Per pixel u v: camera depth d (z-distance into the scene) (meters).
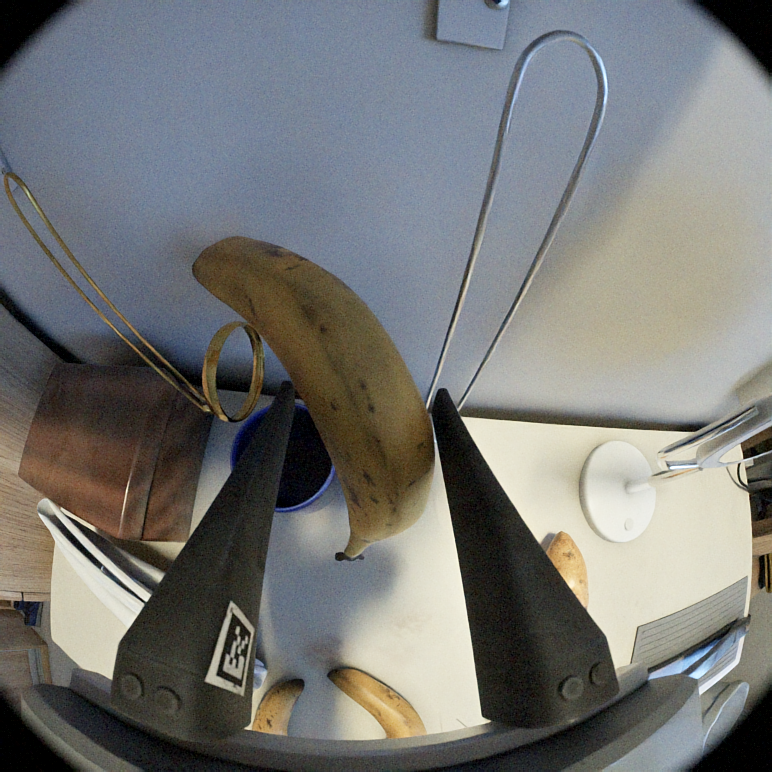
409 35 0.056
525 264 0.144
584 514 0.246
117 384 0.204
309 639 0.197
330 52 0.063
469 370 0.250
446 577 0.227
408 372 0.086
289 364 0.083
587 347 0.197
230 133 0.091
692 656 0.120
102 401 0.196
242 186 0.118
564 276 0.145
